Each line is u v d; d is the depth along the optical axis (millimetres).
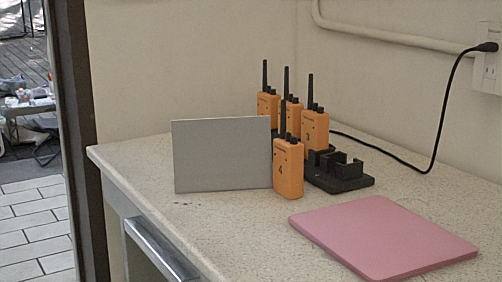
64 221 2707
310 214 1000
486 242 931
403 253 875
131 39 1446
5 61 6281
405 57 1318
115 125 1486
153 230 1116
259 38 1614
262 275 850
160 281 1543
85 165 1478
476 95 1171
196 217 1028
